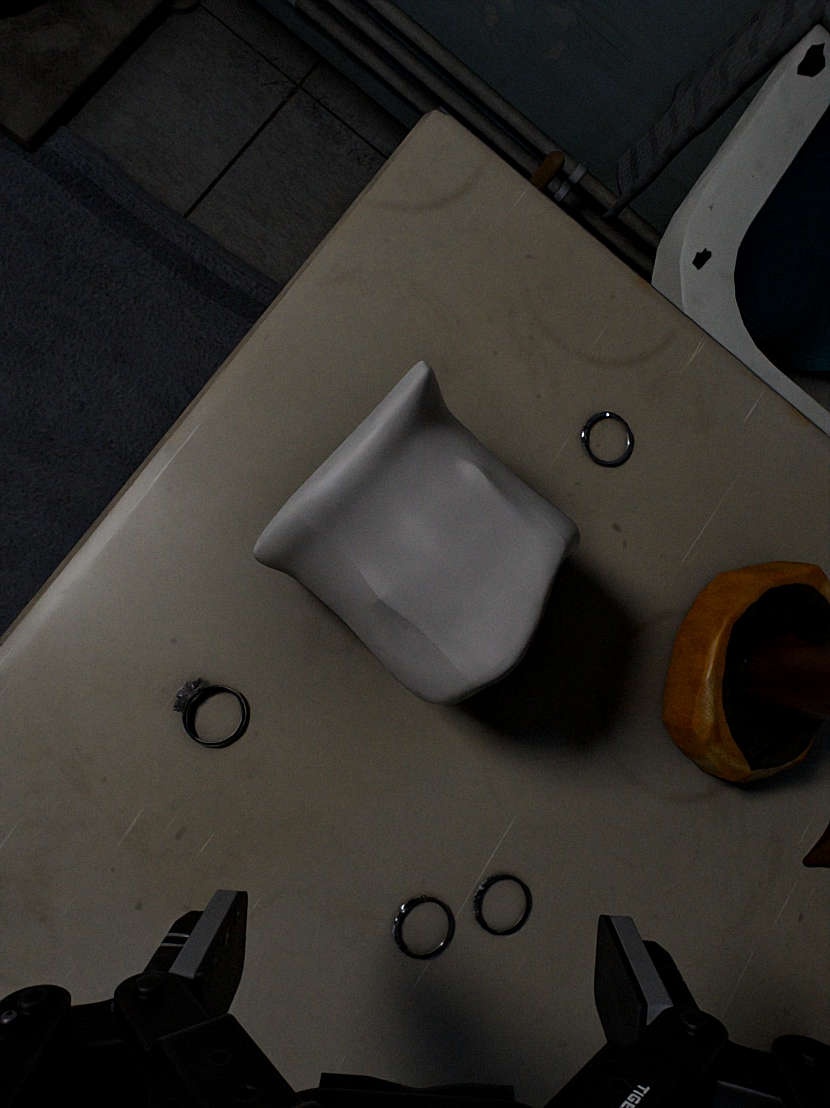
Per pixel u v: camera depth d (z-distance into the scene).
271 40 1.193
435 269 0.288
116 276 1.104
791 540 0.317
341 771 0.266
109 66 1.113
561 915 0.281
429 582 0.209
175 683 0.255
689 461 0.308
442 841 0.273
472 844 0.275
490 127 1.095
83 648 0.249
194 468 0.262
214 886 0.253
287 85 1.194
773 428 0.319
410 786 0.271
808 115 0.435
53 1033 0.132
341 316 0.278
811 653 0.256
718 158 0.436
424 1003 0.267
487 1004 0.272
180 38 1.159
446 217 0.291
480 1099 0.124
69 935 0.242
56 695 0.246
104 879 0.246
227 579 0.262
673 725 0.288
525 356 0.294
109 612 0.252
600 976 0.183
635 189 0.641
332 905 0.262
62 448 1.070
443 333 0.287
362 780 0.268
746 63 0.541
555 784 0.284
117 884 0.246
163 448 0.263
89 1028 0.141
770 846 0.304
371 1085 0.127
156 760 0.252
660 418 0.306
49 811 0.243
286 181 1.182
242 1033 0.127
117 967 0.245
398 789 0.270
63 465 1.069
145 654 0.254
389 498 0.206
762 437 0.317
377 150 1.224
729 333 0.411
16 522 1.047
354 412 0.277
